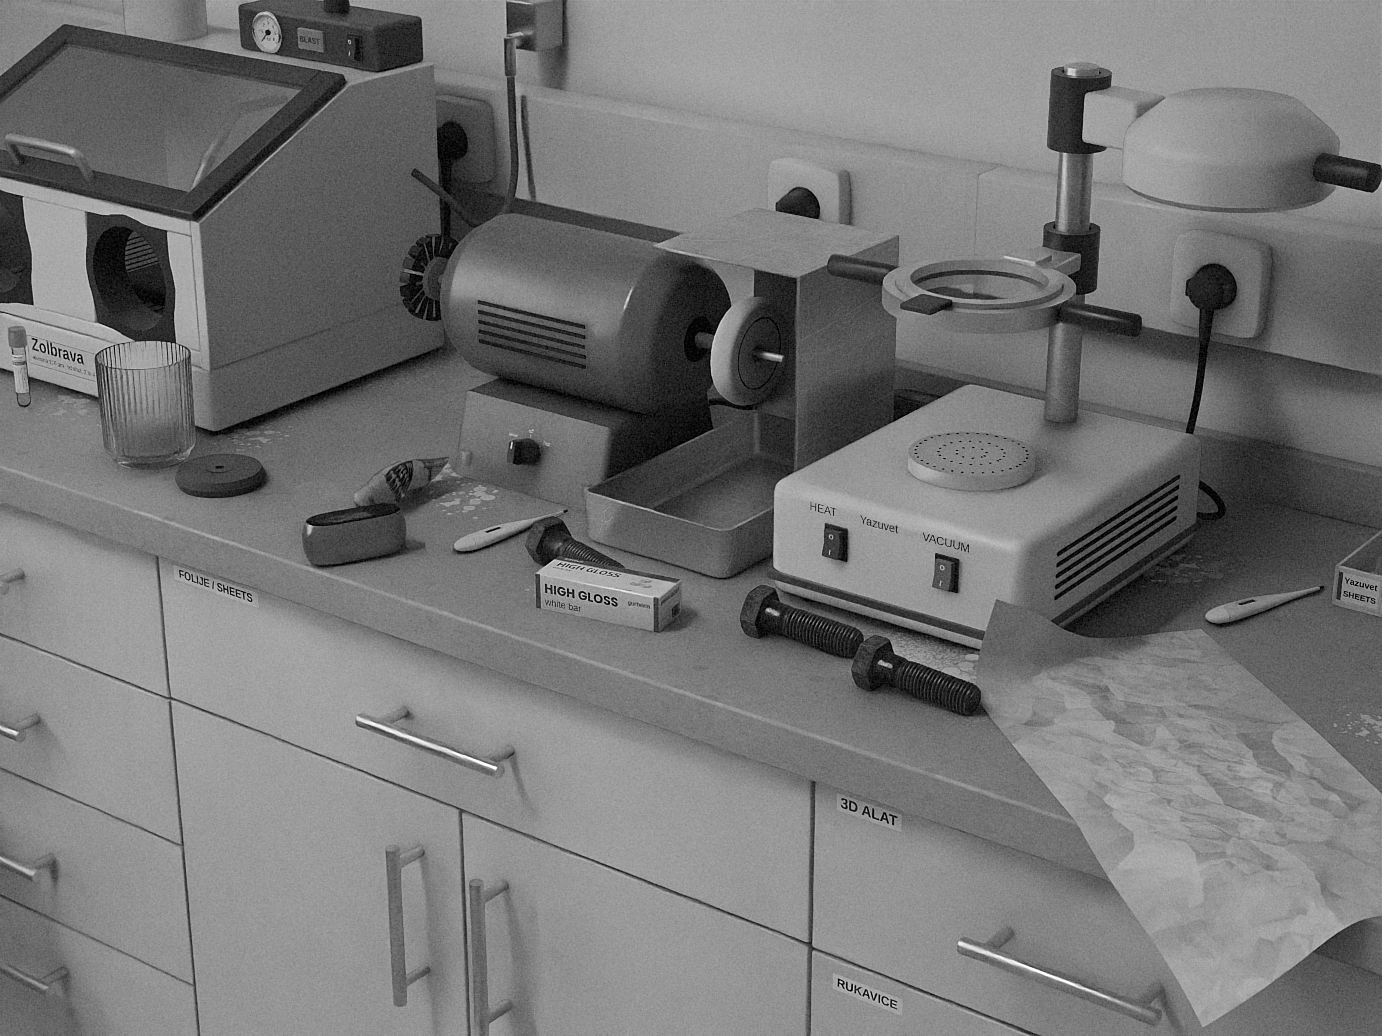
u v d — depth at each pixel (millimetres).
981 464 1965
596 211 2529
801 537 1970
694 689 1866
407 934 2178
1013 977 1782
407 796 2121
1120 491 1961
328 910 2235
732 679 1881
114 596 2282
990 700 1840
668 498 2207
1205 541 2126
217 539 2136
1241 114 1854
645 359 2128
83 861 2444
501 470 2238
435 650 2014
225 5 2827
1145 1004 1678
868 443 2045
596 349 2142
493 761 1995
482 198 2682
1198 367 2135
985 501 1929
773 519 2083
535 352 2189
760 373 2142
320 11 2477
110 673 2322
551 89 2564
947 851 1783
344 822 2183
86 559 2290
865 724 1813
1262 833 1666
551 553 2061
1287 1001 1648
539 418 2210
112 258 2387
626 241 2181
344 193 2410
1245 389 2206
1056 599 1905
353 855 2190
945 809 1746
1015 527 1881
